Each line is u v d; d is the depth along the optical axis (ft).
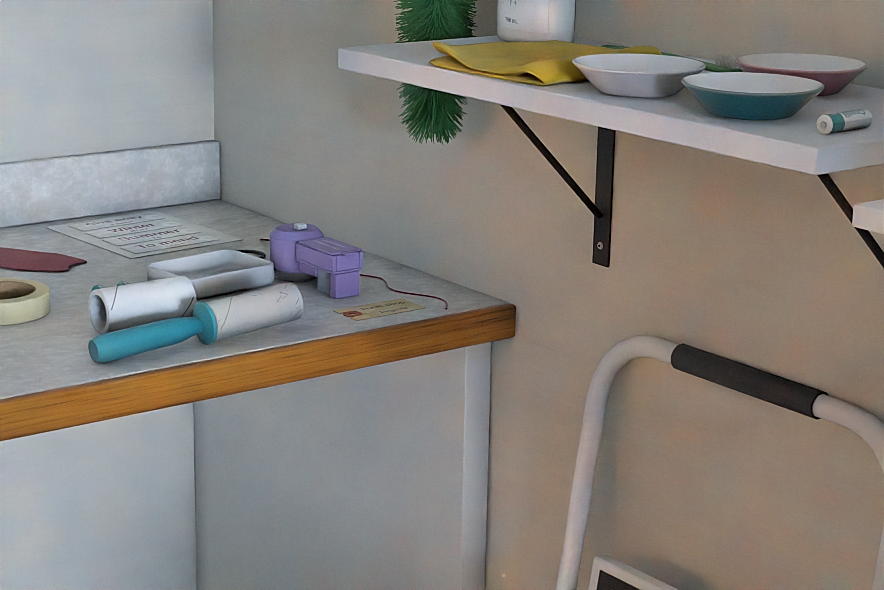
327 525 7.600
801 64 5.177
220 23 7.964
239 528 8.206
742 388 5.636
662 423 6.065
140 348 5.844
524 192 6.467
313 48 7.409
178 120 8.020
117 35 7.752
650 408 6.101
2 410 5.434
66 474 8.073
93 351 5.793
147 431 8.276
